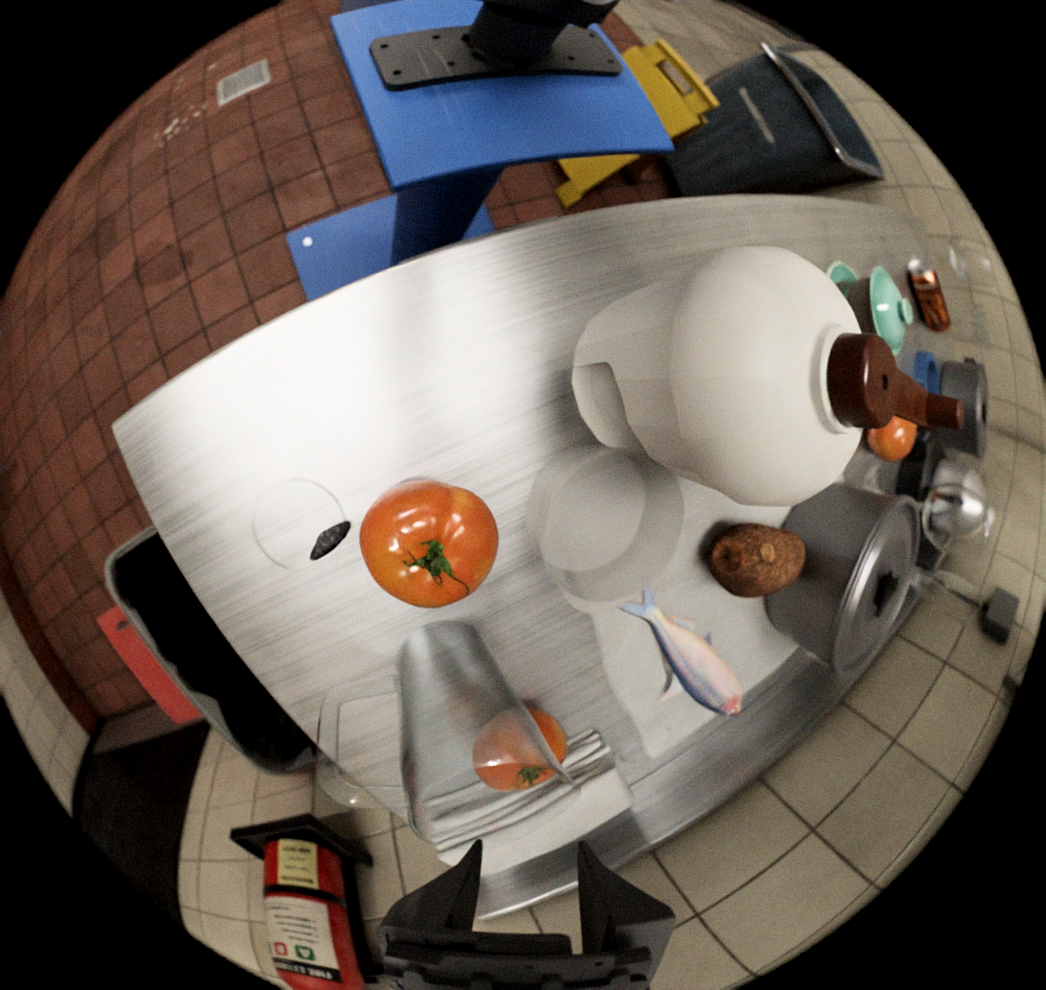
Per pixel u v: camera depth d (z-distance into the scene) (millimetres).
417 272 236
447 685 312
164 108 522
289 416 235
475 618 305
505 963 63
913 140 280
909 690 336
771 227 301
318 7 527
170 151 642
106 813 456
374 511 222
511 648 320
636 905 91
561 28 151
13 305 469
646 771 426
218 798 573
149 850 387
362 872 406
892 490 468
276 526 248
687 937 217
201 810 537
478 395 267
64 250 570
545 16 136
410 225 507
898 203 576
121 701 980
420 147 211
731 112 655
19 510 710
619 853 343
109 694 958
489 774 282
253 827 361
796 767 357
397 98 194
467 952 67
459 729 327
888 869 123
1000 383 499
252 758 549
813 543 335
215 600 244
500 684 326
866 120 432
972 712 213
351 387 242
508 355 266
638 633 356
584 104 228
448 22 174
